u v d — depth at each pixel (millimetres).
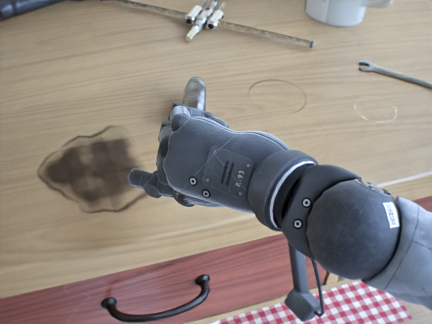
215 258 758
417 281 463
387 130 806
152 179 624
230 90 847
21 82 834
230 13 995
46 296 700
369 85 877
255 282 816
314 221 485
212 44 926
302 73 887
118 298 743
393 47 955
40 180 704
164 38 930
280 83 866
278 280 831
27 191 690
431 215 488
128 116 794
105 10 981
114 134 768
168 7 998
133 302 757
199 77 812
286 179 521
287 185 515
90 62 875
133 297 751
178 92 837
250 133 555
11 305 689
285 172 518
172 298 778
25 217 663
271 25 976
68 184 701
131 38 925
